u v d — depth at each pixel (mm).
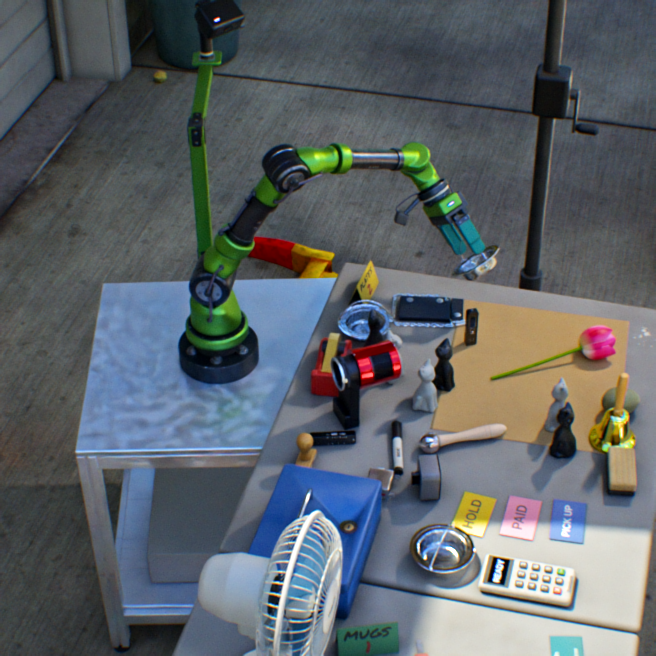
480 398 2712
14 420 3767
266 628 1994
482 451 2595
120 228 4485
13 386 3879
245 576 1956
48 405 3814
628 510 2467
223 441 2740
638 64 5329
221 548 2417
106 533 2876
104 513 2837
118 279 4267
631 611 2284
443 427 2649
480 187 4643
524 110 5048
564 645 2230
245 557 1987
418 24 5609
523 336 2860
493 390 2730
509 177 4690
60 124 5020
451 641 2245
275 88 5199
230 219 4514
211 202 4594
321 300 3092
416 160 2769
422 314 2902
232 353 2881
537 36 5518
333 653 2230
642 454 2580
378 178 4694
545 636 2248
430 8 5726
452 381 2726
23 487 3564
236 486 3212
